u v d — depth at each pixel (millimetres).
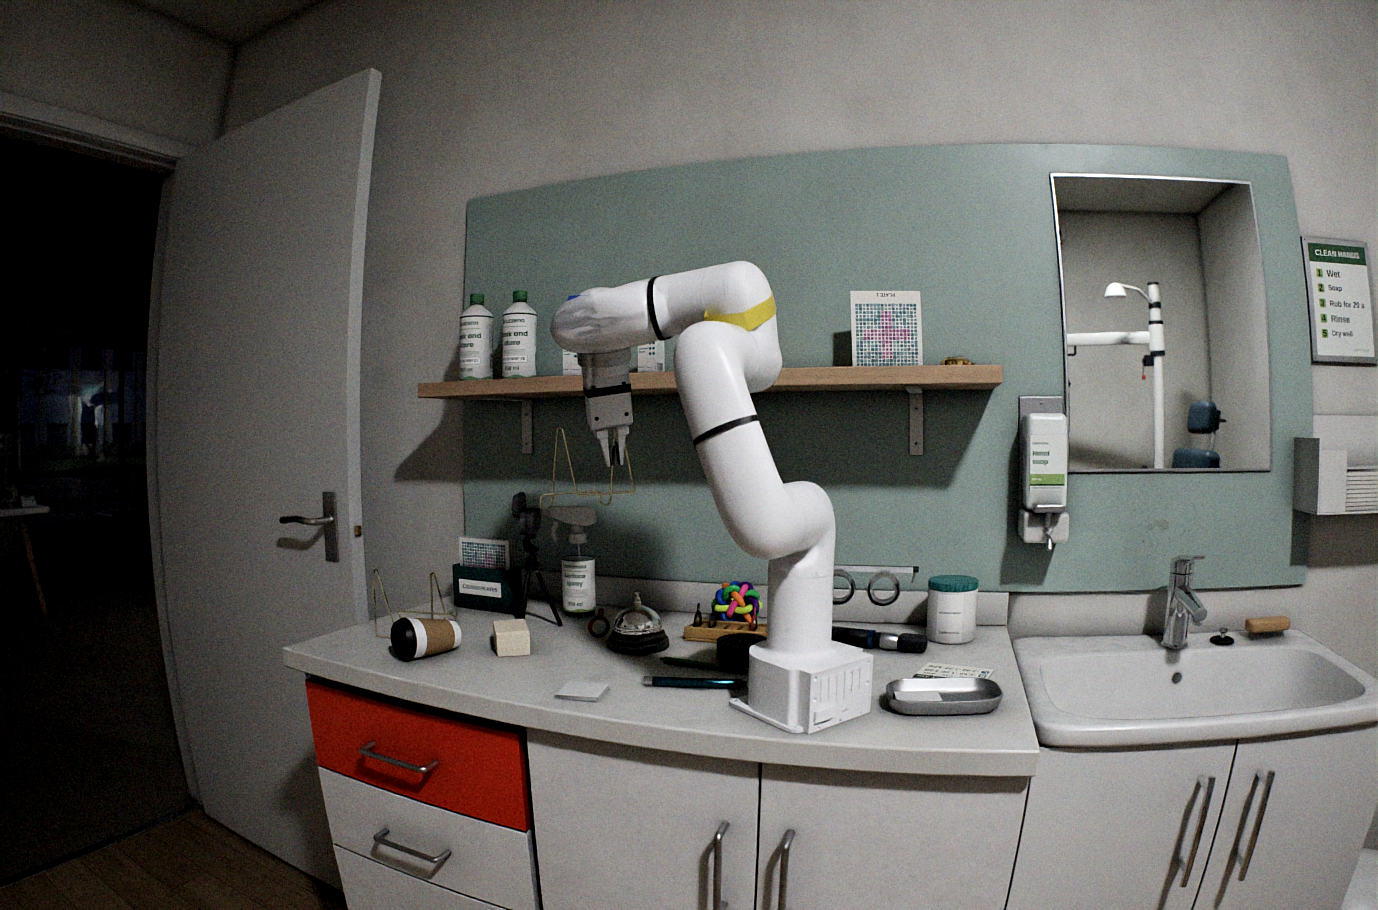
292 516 1461
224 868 1563
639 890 885
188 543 1741
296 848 1633
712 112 1393
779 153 1350
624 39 1455
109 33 1454
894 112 1273
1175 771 743
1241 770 708
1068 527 1101
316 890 1564
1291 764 679
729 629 1197
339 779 1068
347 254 1469
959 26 1220
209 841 1680
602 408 1080
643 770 878
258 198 1603
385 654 1087
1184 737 731
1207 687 980
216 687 1723
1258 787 696
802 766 791
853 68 1295
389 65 1682
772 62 1348
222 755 1740
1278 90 995
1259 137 1022
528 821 949
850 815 790
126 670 2965
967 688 898
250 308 1606
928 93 1249
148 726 2383
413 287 1643
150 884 1384
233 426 1636
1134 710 1022
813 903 805
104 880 1326
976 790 740
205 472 1693
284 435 1554
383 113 1684
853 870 788
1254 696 941
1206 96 1056
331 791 1078
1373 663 947
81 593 4331
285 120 1571
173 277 1765
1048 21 1158
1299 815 667
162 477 1791
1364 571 965
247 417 1611
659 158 1432
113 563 5554
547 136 1519
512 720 917
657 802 872
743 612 1256
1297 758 677
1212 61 1043
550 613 1400
